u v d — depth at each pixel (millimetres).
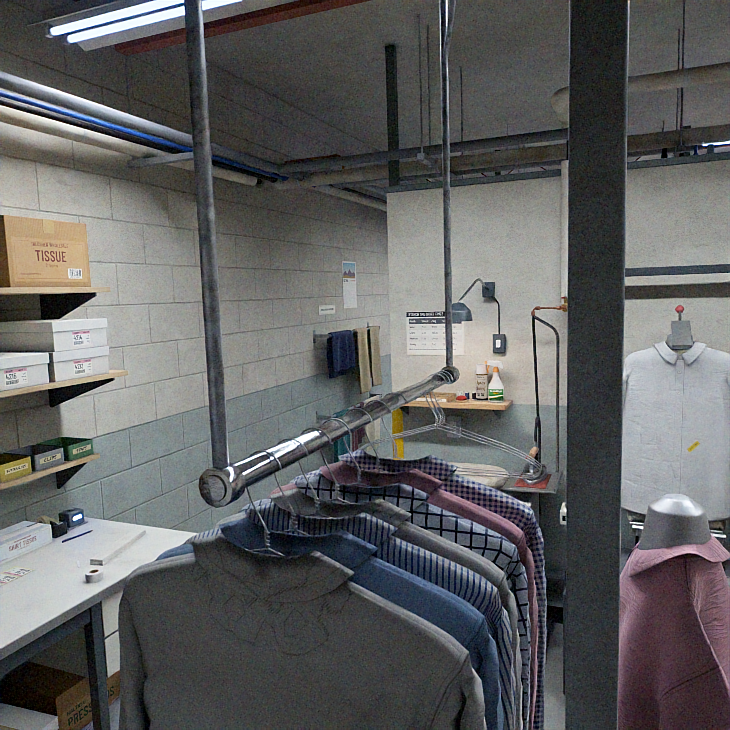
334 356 4981
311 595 669
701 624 1001
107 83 2997
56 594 2071
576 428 518
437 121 5136
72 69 2811
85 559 2346
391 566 713
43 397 2702
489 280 3433
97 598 2076
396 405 1037
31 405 2649
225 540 722
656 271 2967
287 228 4562
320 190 4738
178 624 768
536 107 4829
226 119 3866
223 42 3408
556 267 3291
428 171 3669
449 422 3567
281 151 4468
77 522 2692
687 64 3986
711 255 3011
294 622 685
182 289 3518
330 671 679
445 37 1272
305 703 694
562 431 3380
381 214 6233
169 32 2589
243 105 4030
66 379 2329
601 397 507
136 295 3195
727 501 2620
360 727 672
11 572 2246
